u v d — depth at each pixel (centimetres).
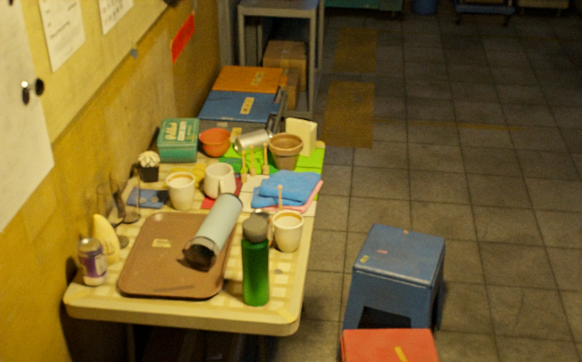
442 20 569.9
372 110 429.6
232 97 314.5
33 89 118.0
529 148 391.3
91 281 176.7
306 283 292.3
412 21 567.2
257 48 458.0
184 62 281.5
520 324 272.8
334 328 270.1
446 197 348.5
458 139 399.4
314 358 256.9
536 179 363.6
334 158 380.0
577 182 361.5
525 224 329.5
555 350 261.3
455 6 551.2
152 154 217.6
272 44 432.4
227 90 322.3
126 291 173.8
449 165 374.8
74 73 176.0
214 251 180.5
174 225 200.8
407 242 245.4
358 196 348.5
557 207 341.8
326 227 326.1
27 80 120.5
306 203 207.9
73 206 181.0
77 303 173.2
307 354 258.5
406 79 469.7
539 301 284.2
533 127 412.7
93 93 189.2
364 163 375.8
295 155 221.9
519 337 266.9
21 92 118.7
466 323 273.0
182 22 274.4
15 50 115.7
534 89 458.0
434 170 370.3
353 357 199.4
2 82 112.2
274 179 213.6
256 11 365.9
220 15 343.3
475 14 583.2
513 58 502.6
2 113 112.9
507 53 510.6
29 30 151.1
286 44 432.4
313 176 217.6
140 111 230.2
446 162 377.5
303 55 417.7
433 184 358.6
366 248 242.3
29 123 122.3
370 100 441.1
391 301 236.2
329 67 485.8
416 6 578.5
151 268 184.4
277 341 264.0
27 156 122.3
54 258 171.6
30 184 124.2
